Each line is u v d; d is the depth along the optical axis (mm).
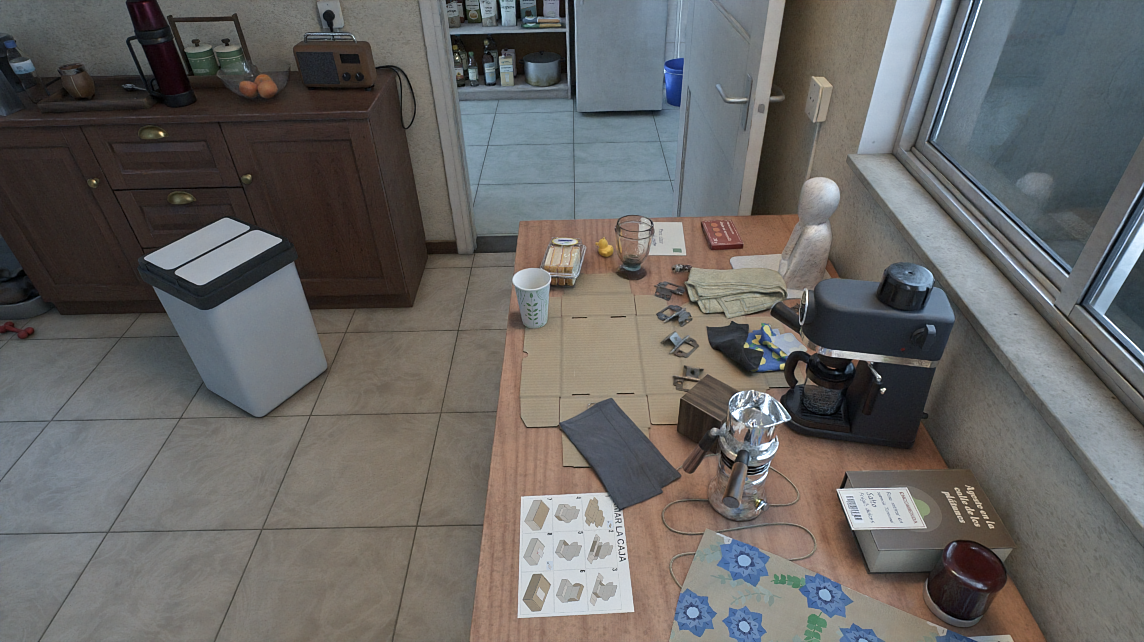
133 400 2333
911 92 1340
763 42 1555
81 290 2625
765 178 2136
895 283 952
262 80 2279
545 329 1383
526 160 3836
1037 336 937
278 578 1778
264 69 2531
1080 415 817
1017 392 922
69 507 1977
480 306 2725
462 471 2051
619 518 1017
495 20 4386
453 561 1806
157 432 2209
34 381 2423
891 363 1008
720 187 2069
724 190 2021
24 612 1718
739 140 1790
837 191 1348
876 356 1006
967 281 1046
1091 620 795
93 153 2270
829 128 1586
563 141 4040
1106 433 793
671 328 1376
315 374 2380
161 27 2101
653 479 1071
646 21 3962
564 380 1259
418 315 2686
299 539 1872
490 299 2763
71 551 1858
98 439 2190
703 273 1497
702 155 2304
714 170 2138
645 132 4122
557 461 1108
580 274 1542
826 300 991
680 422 1133
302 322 2249
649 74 4157
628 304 1445
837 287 1016
